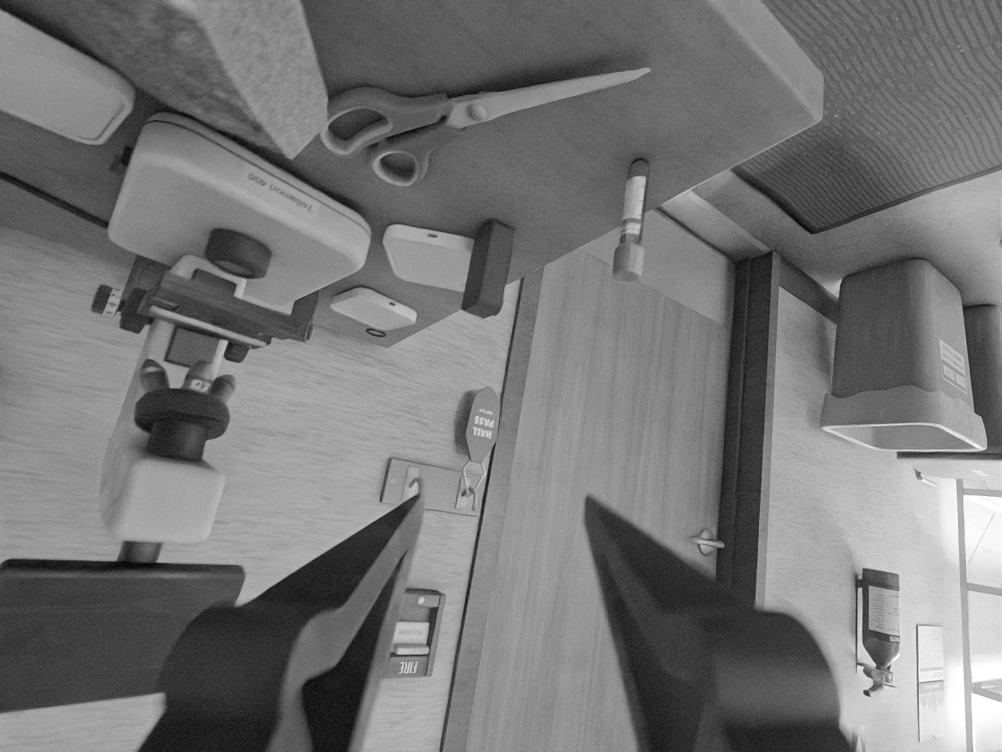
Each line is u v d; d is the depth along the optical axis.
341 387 0.832
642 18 0.214
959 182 1.226
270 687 0.073
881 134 1.129
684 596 0.096
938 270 1.602
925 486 2.212
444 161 0.331
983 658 2.406
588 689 1.198
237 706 0.073
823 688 0.073
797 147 1.207
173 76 0.212
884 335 1.555
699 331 1.586
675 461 1.459
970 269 1.568
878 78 1.000
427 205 0.386
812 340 1.762
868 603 1.699
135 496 0.317
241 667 0.074
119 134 0.364
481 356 0.990
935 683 2.047
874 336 1.580
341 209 0.388
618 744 1.233
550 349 1.237
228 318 0.373
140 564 0.350
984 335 1.716
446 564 0.905
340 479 0.816
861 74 0.998
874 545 1.875
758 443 1.515
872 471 1.928
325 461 0.806
